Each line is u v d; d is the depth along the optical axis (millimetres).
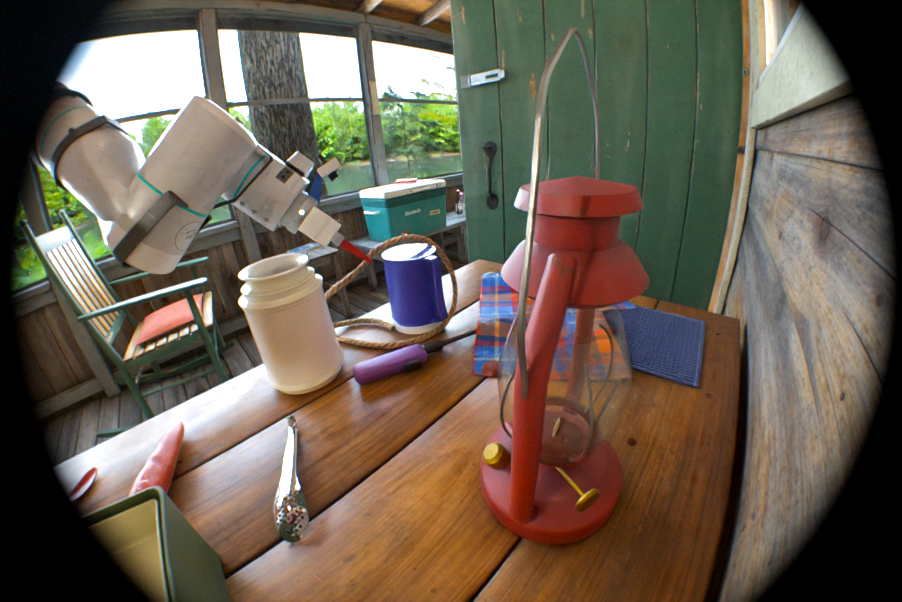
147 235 284
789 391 220
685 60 772
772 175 483
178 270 1678
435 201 2490
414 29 2453
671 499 244
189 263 1535
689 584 171
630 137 926
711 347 440
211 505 263
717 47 718
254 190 404
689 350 439
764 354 333
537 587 198
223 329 1917
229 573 202
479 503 274
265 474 307
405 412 393
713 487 243
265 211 421
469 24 950
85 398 1310
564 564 211
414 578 212
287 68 2403
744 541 176
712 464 266
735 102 761
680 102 828
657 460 287
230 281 1939
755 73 580
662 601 166
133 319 1388
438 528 253
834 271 177
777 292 348
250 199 408
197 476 295
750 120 704
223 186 344
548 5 846
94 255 2952
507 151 1086
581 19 832
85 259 1136
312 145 2838
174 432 325
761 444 239
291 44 2357
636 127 908
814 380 168
